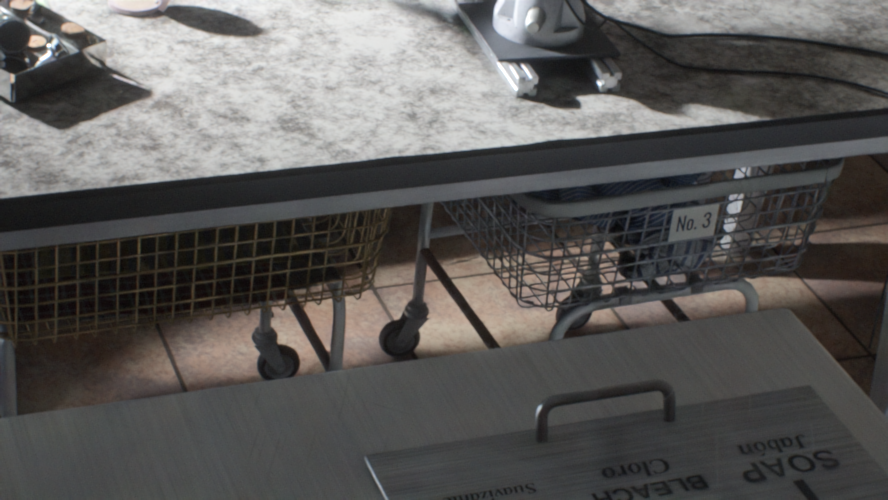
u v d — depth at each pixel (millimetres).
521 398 1251
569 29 2648
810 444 1225
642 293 2991
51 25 2584
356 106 2521
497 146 2464
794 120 2617
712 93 2653
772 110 2626
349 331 3676
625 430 1220
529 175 2643
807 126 2627
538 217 3565
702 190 2896
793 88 2691
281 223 3095
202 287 2917
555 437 1206
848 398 1286
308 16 2742
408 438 1204
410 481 1156
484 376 1268
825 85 2710
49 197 2265
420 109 2531
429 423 1219
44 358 3510
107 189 2289
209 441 1182
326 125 2469
